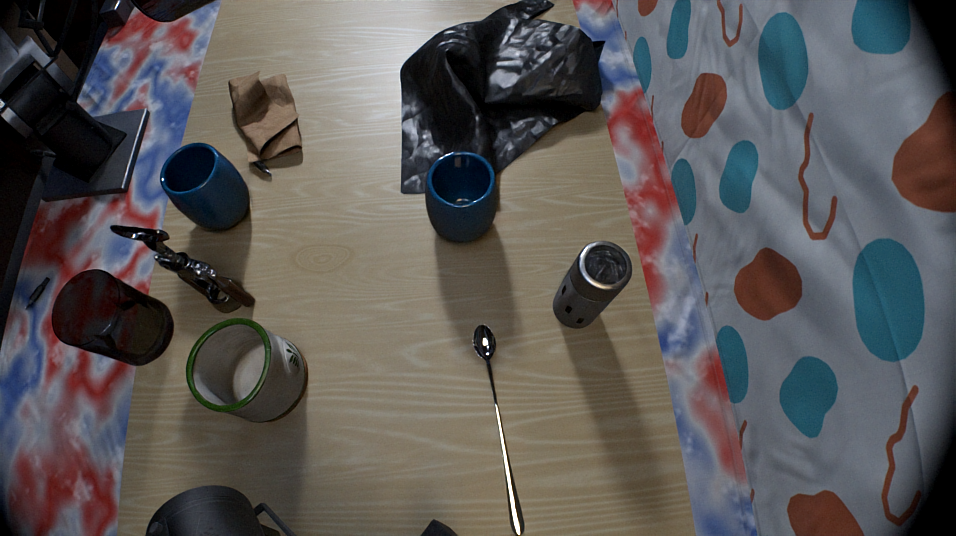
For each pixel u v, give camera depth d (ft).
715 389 1.560
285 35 2.276
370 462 1.482
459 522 1.407
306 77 2.152
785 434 1.244
